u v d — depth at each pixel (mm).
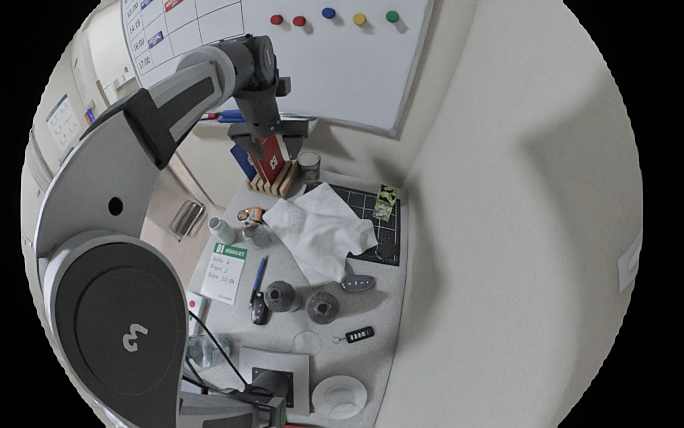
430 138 420
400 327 328
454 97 285
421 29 213
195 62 74
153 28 172
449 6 145
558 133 62
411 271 380
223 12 211
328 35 277
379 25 234
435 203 343
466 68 221
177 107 60
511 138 135
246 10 218
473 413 59
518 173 126
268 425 88
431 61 275
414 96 366
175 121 61
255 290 352
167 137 55
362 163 614
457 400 91
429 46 246
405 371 226
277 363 262
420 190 446
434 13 175
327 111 462
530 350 52
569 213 56
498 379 65
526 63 76
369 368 276
